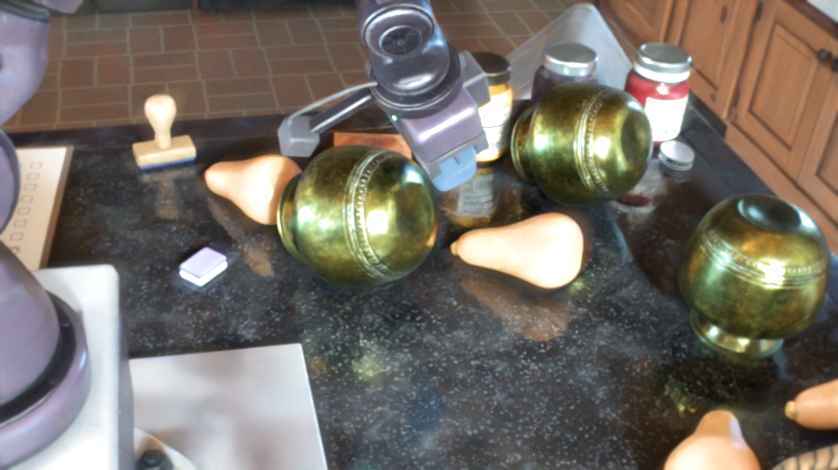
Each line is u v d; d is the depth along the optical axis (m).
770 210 0.808
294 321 0.839
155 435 0.706
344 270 0.820
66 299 0.558
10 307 0.429
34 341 0.452
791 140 2.632
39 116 2.925
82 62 3.238
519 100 1.204
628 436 0.754
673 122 1.113
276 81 3.212
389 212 0.795
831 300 0.917
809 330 0.875
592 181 0.940
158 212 0.956
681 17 3.120
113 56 3.288
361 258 0.806
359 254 0.804
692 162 1.096
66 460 0.461
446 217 0.984
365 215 0.792
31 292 0.447
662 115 1.102
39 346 0.457
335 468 0.708
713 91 2.982
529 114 1.022
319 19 3.650
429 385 0.786
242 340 0.814
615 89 0.957
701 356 0.837
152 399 0.736
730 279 0.785
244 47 3.409
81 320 0.544
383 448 0.728
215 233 0.935
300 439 0.714
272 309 0.849
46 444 0.464
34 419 0.451
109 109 2.988
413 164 0.836
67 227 0.925
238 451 0.700
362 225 0.793
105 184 0.990
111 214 0.948
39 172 0.992
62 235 0.914
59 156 1.020
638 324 0.867
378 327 0.840
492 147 1.060
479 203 1.009
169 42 3.405
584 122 0.929
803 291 0.777
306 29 3.568
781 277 0.769
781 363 0.836
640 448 0.744
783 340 0.861
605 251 0.955
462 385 0.789
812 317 0.799
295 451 0.705
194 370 0.765
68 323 0.503
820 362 0.840
